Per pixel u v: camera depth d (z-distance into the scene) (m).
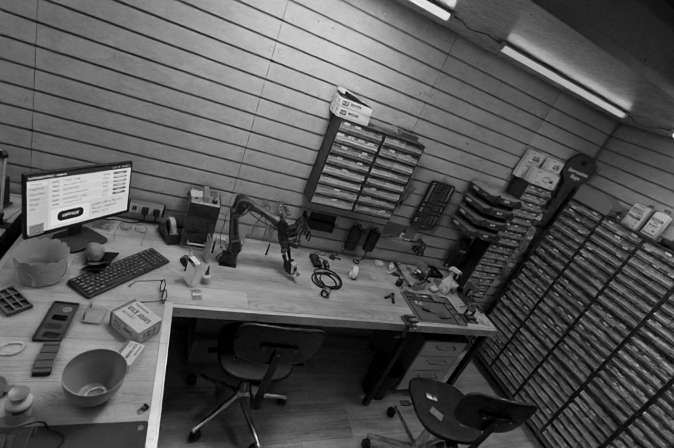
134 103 1.825
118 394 1.236
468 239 2.984
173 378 2.243
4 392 1.112
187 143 1.996
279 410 2.323
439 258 3.057
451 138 2.490
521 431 2.971
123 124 1.857
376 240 2.660
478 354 3.482
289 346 1.682
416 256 2.963
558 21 1.184
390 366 2.450
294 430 2.244
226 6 1.736
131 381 1.291
